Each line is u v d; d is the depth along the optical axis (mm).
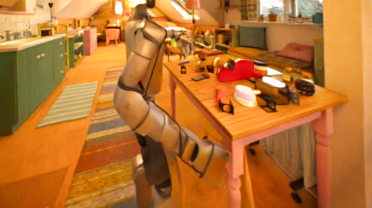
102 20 5754
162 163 372
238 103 518
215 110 483
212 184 305
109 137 1156
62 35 2095
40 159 994
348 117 551
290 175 848
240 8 2485
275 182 821
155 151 389
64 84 2120
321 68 1342
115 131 1215
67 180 860
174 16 5116
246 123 422
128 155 1001
